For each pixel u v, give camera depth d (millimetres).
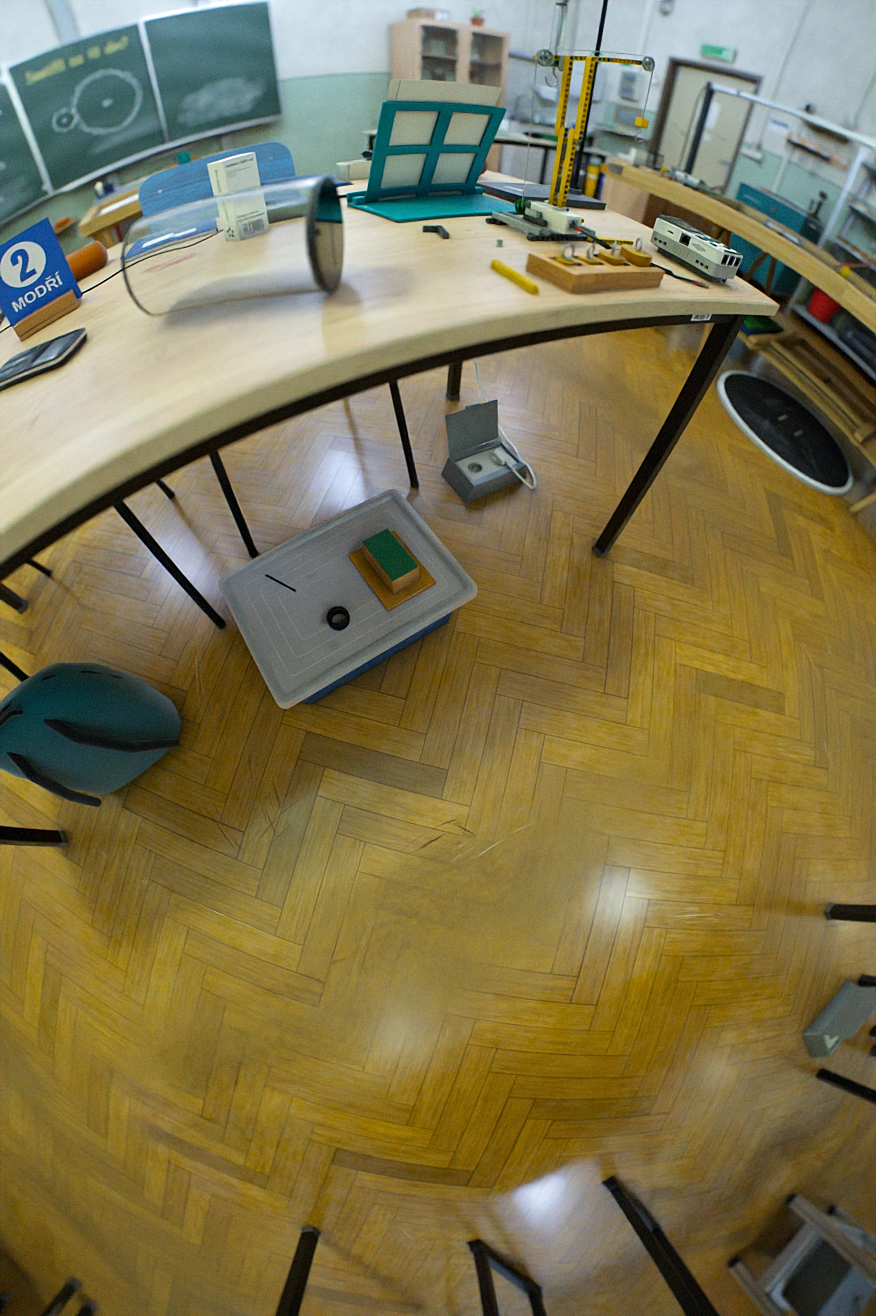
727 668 923
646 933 699
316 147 2224
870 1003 421
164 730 783
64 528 257
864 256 1173
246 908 724
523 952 697
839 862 711
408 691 902
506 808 809
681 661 930
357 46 1295
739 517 1117
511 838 786
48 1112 414
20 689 488
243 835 781
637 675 916
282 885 745
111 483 225
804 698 888
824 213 1292
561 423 1241
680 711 882
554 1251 314
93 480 215
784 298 2210
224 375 237
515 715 883
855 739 837
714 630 963
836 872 702
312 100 1736
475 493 1080
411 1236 369
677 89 1307
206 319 276
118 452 213
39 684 498
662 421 1279
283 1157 480
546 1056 602
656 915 712
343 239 274
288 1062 594
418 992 667
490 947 703
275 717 877
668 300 314
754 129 1144
